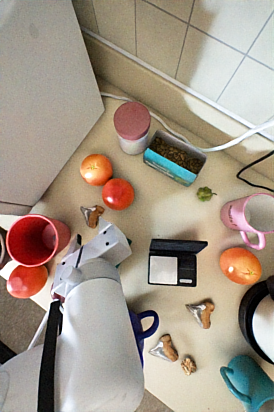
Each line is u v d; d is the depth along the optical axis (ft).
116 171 1.414
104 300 0.567
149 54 1.064
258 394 0.953
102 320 0.506
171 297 1.288
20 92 0.762
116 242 0.781
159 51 1.008
